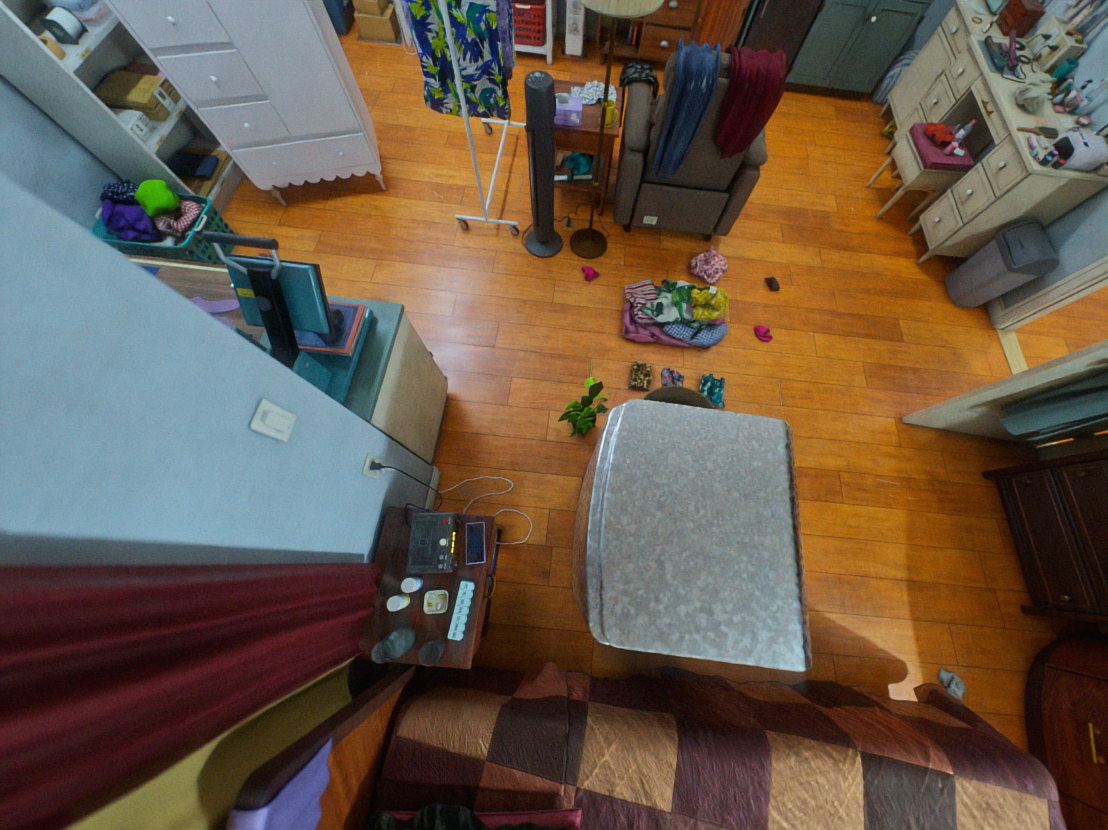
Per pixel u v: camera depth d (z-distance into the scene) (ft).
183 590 1.917
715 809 3.797
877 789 3.939
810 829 3.788
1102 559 5.612
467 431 7.009
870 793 3.917
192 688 2.114
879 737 4.271
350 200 8.748
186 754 1.998
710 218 8.232
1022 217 7.670
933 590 6.531
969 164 8.165
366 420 4.299
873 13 9.351
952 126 8.592
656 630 3.214
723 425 3.903
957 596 6.520
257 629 2.577
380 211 8.689
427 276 8.148
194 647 2.097
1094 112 7.275
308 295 3.596
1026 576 6.499
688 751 3.954
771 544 3.518
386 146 9.417
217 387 2.343
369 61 10.511
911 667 6.097
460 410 7.143
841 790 3.913
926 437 7.537
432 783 3.709
